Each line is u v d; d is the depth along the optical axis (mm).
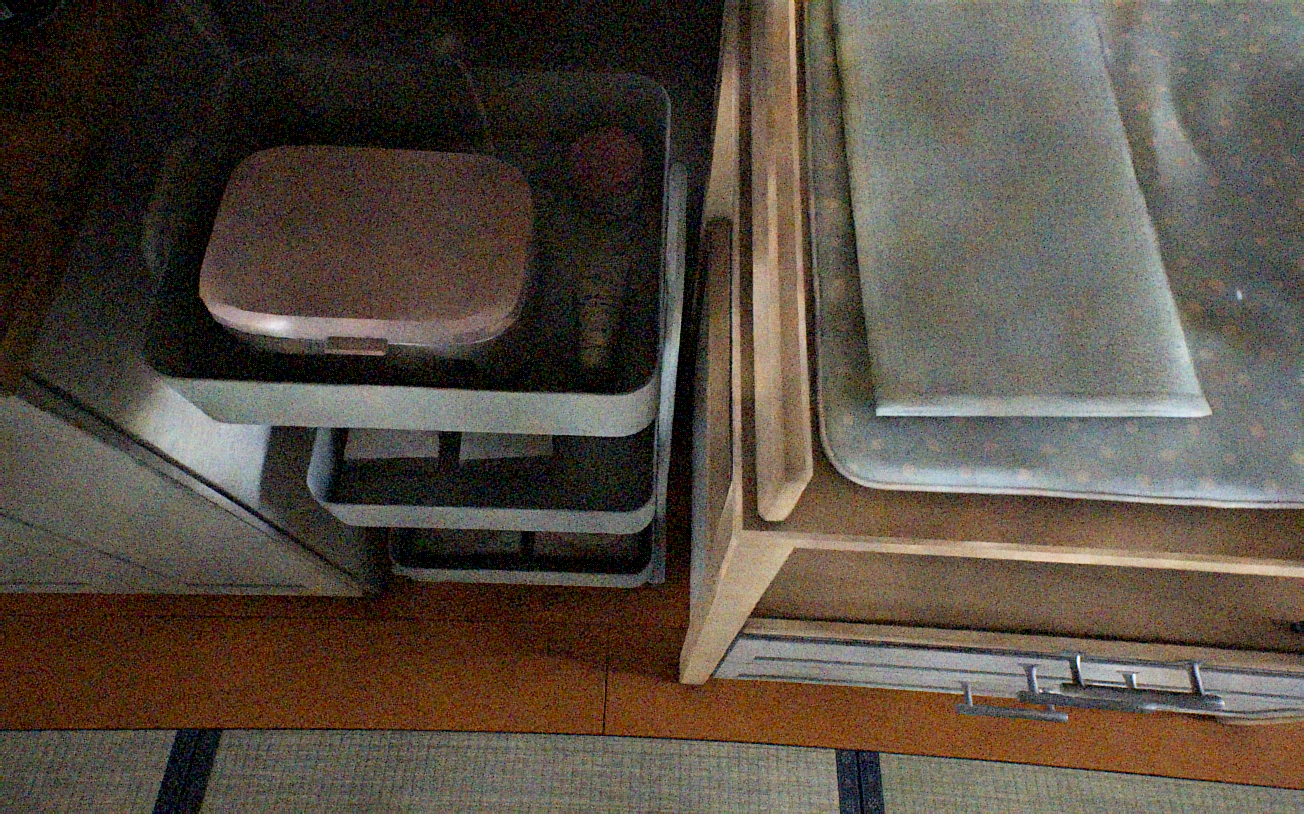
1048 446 452
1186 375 456
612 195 707
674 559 1311
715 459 839
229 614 1284
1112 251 488
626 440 979
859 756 1194
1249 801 1178
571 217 748
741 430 474
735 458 472
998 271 483
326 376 661
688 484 1364
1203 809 1173
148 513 846
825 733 1206
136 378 684
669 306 637
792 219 444
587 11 788
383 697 1231
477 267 601
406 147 781
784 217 445
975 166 514
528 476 961
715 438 849
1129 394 448
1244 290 486
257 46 852
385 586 1298
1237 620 791
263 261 602
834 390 468
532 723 1213
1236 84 551
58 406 609
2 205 589
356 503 949
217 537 913
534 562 1221
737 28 607
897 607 794
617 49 825
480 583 1298
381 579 1283
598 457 970
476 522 906
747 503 455
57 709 1234
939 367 457
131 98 675
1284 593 802
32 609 1292
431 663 1249
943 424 457
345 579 1148
